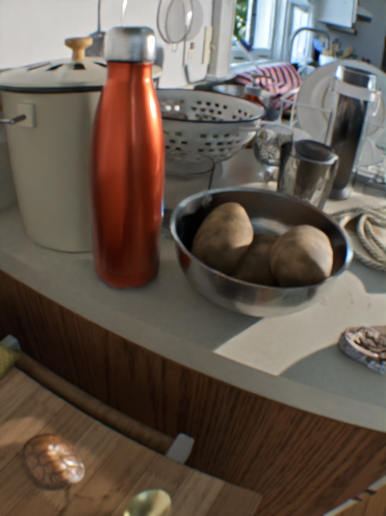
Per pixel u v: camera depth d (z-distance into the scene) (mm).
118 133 298
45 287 408
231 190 444
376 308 374
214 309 369
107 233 343
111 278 370
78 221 409
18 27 437
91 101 340
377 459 283
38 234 428
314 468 334
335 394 275
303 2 1521
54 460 217
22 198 415
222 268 357
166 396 387
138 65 282
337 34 3506
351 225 539
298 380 291
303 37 2501
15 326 504
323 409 289
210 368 332
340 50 3534
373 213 553
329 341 332
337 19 2429
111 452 252
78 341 422
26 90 324
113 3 592
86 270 408
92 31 575
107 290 382
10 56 446
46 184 383
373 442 275
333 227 391
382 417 260
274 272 327
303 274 311
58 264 412
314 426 301
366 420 271
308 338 336
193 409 375
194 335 336
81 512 198
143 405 423
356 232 521
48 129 347
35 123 344
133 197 323
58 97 330
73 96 332
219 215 396
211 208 442
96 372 439
